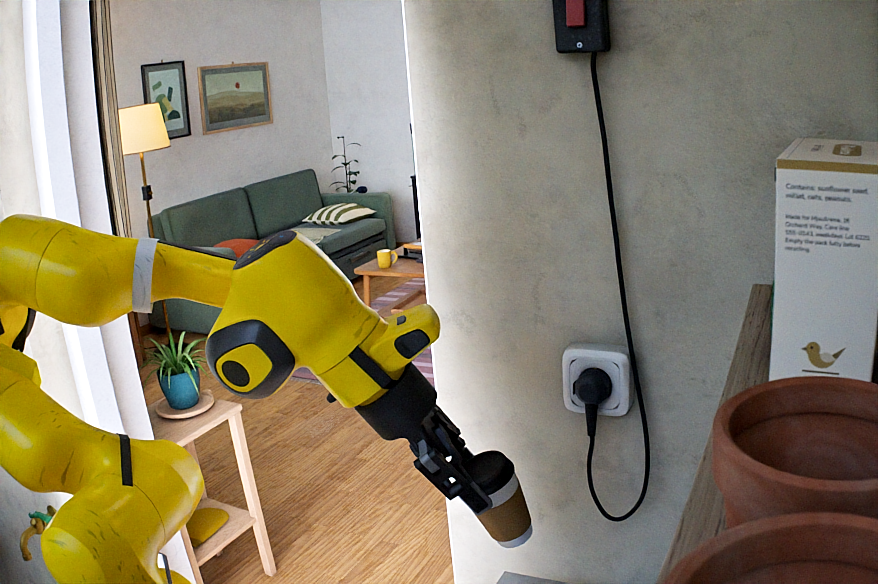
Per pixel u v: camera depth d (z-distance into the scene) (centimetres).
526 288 88.9
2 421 71.8
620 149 79.3
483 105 84.8
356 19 634.0
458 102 86.0
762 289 67.8
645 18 73.9
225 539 210.8
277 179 575.6
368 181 674.6
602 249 83.4
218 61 537.2
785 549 19.6
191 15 504.9
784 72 69.1
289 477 294.5
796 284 34.2
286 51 609.7
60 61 139.8
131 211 473.9
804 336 34.6
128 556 68.3
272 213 563.1
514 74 82.1
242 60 561.6
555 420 92.1
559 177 83.3
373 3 622.5
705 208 77.0
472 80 84.5
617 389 84.7
